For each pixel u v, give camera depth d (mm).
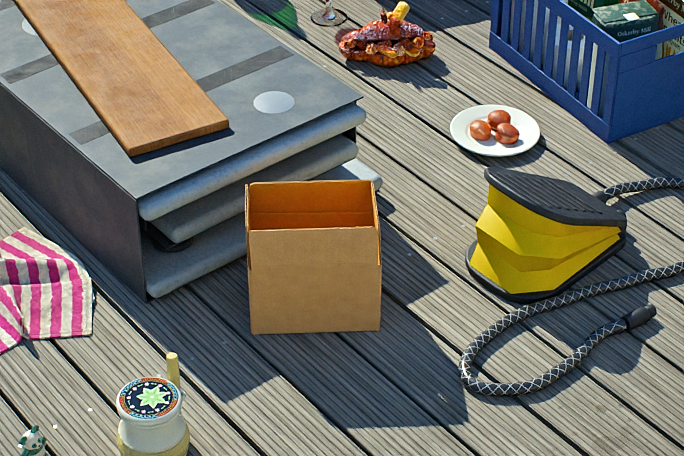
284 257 2372
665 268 2564
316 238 2359
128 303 2526
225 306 2521
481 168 2826
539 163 2837
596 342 2428
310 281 2402
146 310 2512
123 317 2519
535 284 2521
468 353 2401
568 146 2882
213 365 2409
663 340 2452
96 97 2587
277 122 2557
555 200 2503
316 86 2644
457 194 2763
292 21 3245
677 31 2814
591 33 2819
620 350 2433
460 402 2343
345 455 2255
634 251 2632
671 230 2681
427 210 2725
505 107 2955
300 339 2458
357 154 2860
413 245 2646
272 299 2421
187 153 2487
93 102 2578
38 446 2199
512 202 2476
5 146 2759
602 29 2816
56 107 2596
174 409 2180
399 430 2297
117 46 2717
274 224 2500
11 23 2821
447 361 2416
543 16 2946
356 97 2617
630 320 2454
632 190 2748
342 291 2417
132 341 2453
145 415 2169
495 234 2510
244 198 2562
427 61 3119
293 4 3302
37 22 2787
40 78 2669
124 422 2201
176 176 2437
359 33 3087
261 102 2604
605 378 2382
